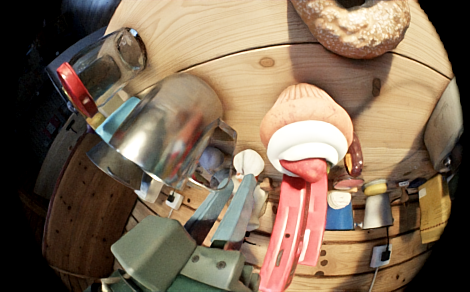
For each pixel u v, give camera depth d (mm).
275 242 92
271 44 80
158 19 75
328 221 249
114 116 149
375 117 85
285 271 67
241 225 80
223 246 56
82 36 616
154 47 103
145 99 92
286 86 106
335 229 214
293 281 235
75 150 332
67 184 258
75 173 318
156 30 85
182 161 95
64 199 216
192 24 79
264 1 54
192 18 74
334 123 61
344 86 81
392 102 62
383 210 163
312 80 91
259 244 375
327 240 295
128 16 68
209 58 105
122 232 530
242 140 199
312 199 141
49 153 357
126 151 67
